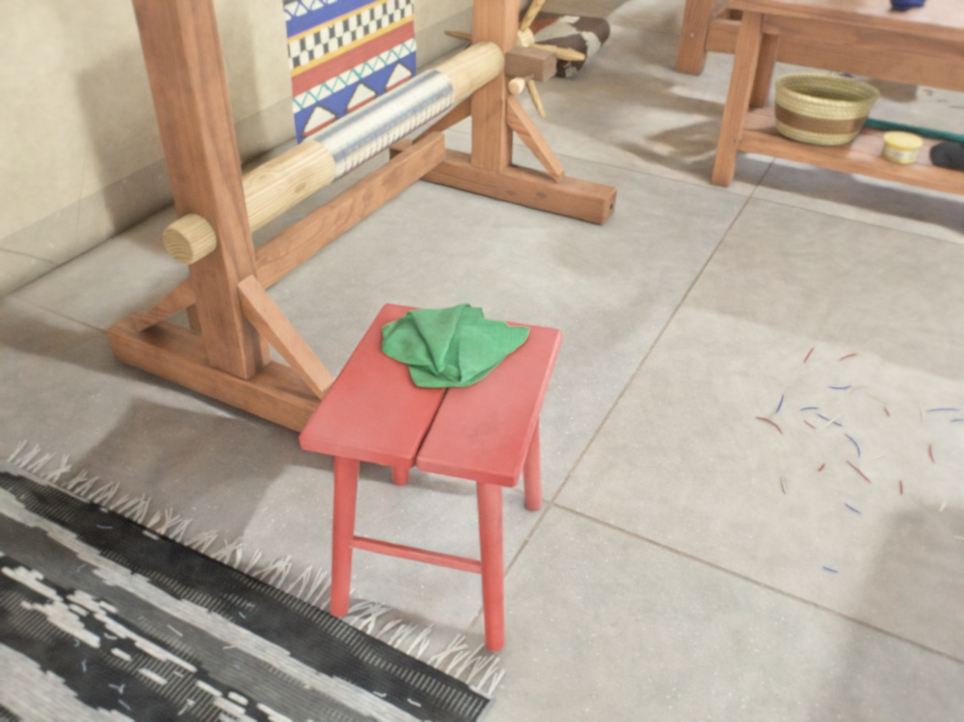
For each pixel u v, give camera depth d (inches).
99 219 82.21
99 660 47.08
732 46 118.92
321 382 59.80
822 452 61.37
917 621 50.14
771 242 85.29
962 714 45.60
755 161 100.45
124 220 84.90
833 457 60.98
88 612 49.48
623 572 52.66
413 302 75.86
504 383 45.13
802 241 85.54
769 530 55.48
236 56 91.67
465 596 51.07
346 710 44.95
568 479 58.87
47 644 47.82
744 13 84.50
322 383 59.83
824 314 75.32
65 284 77.28
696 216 89.42
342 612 49.27
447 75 75.89
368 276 79.15
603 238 85.45
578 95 116.45
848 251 84.11
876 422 64.04
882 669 47.65
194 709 44.88
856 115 88.51
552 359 47.21
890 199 93.15
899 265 82.14
